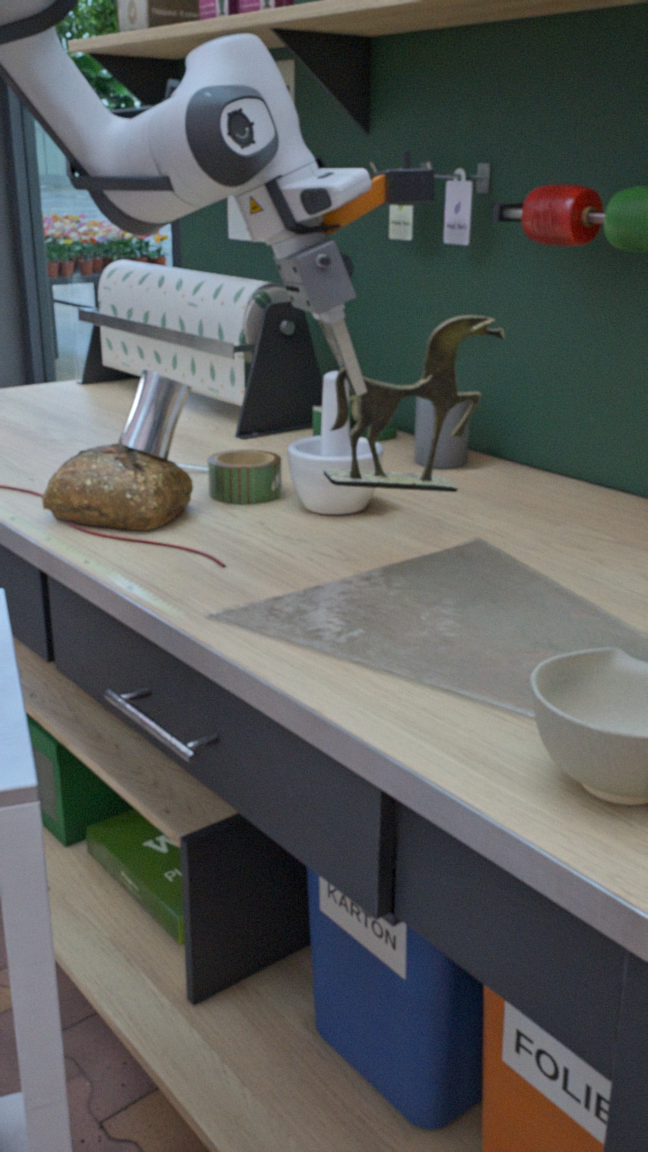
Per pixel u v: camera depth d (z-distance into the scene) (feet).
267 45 6.071
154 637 3.636
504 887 2.643
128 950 5.375
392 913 3.051
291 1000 5.063
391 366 6.004
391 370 6.011
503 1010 3.743
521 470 5.296
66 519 4.473
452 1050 4.256
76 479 4.378
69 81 3.252
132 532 4.390
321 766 3.057
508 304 5.255
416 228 5.629
